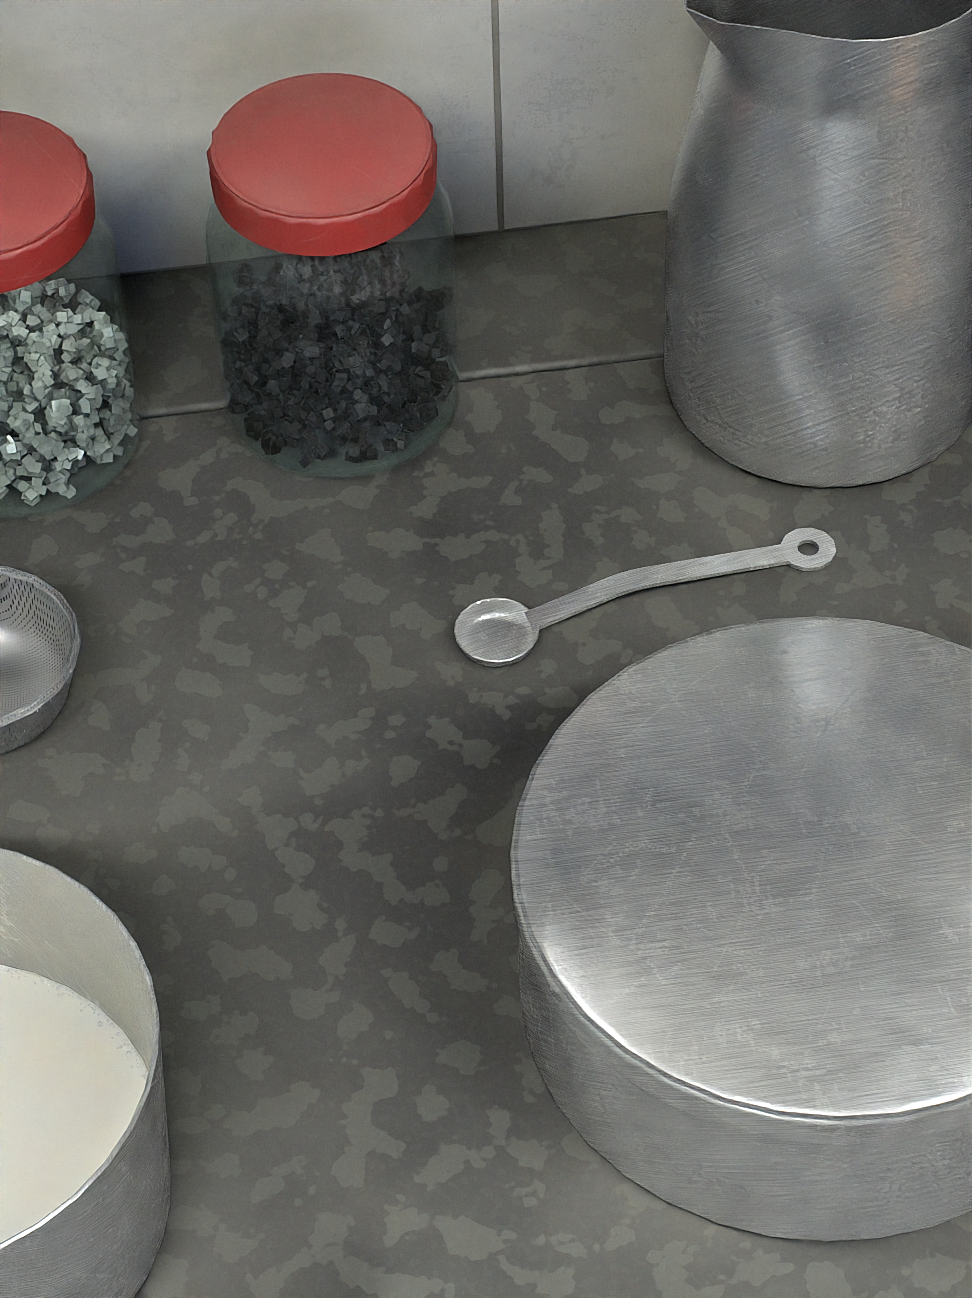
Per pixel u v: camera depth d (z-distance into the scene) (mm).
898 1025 933
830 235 1084
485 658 1123
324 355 1184
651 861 973
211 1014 1030
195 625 1138
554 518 1168
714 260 1114
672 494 1174
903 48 1032
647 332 1230
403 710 1111
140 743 1104
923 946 950
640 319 1235
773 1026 934
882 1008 937
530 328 1233
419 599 1144
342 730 1105
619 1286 963
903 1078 922
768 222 1089
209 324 1239
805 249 1089
